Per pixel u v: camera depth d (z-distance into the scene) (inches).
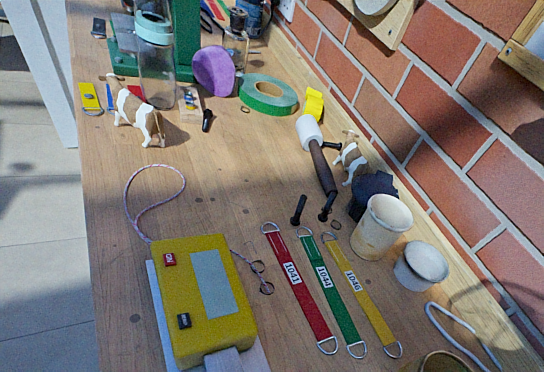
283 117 27.84
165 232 16.61
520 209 16.24
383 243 18.52
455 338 18.59
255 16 34.76
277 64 34.38
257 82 28.16
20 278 45.69
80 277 48.51
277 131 26.13
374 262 20.32
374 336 16.85
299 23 31.24
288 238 19.18
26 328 42.18
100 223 15.70
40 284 46.07
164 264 12.60
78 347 42.77
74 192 57.39
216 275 13.04
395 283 19.77
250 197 20.29
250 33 35.97
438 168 20.17
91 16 27.81
